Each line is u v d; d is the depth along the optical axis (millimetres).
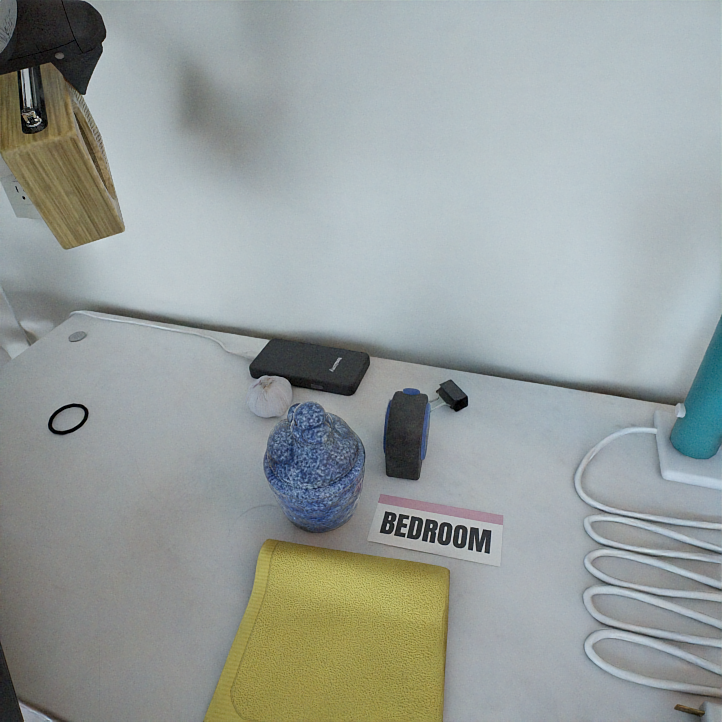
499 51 431
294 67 495
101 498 481
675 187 447
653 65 401
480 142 480
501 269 549
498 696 331
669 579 387
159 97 560
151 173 623
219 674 351
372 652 347
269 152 556
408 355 659
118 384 621
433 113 479
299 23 469
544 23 409
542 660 347
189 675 351
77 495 485
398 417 459
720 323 405
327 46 474
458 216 530
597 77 419
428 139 494
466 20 426
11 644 372
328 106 507
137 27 520
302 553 398
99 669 356
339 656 347
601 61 411
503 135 470
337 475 397
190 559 425
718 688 320
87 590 406
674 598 375
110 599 399
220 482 490
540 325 572
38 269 802
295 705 323
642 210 468
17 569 423
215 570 416
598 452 495
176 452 525
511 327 586
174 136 583
